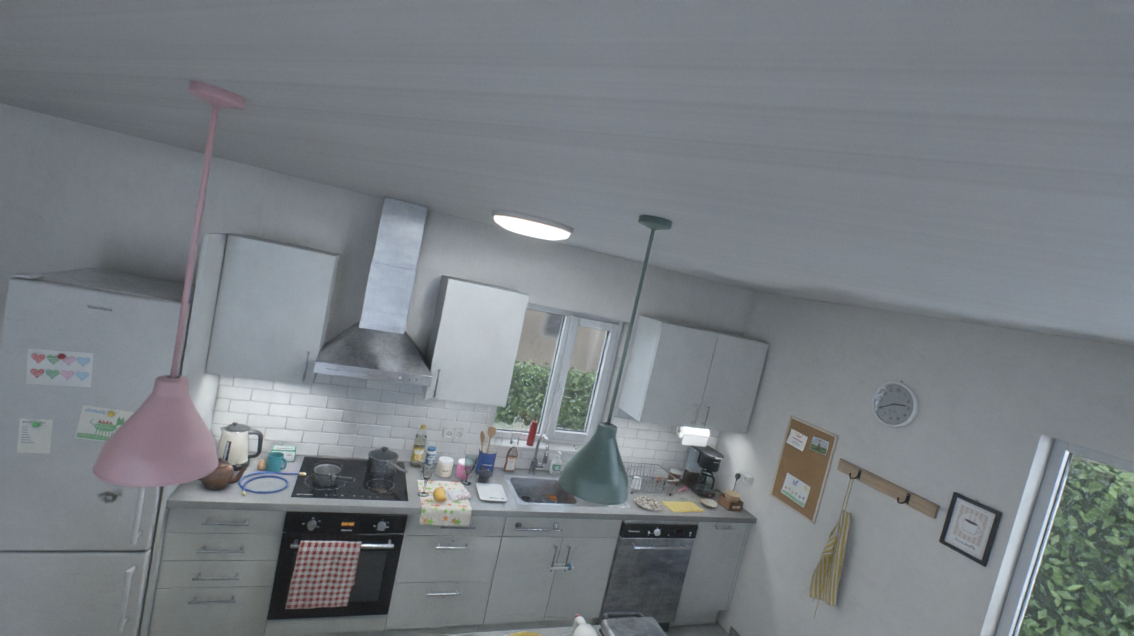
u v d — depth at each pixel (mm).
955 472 2572
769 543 3561
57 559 2198
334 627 2763
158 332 2199
